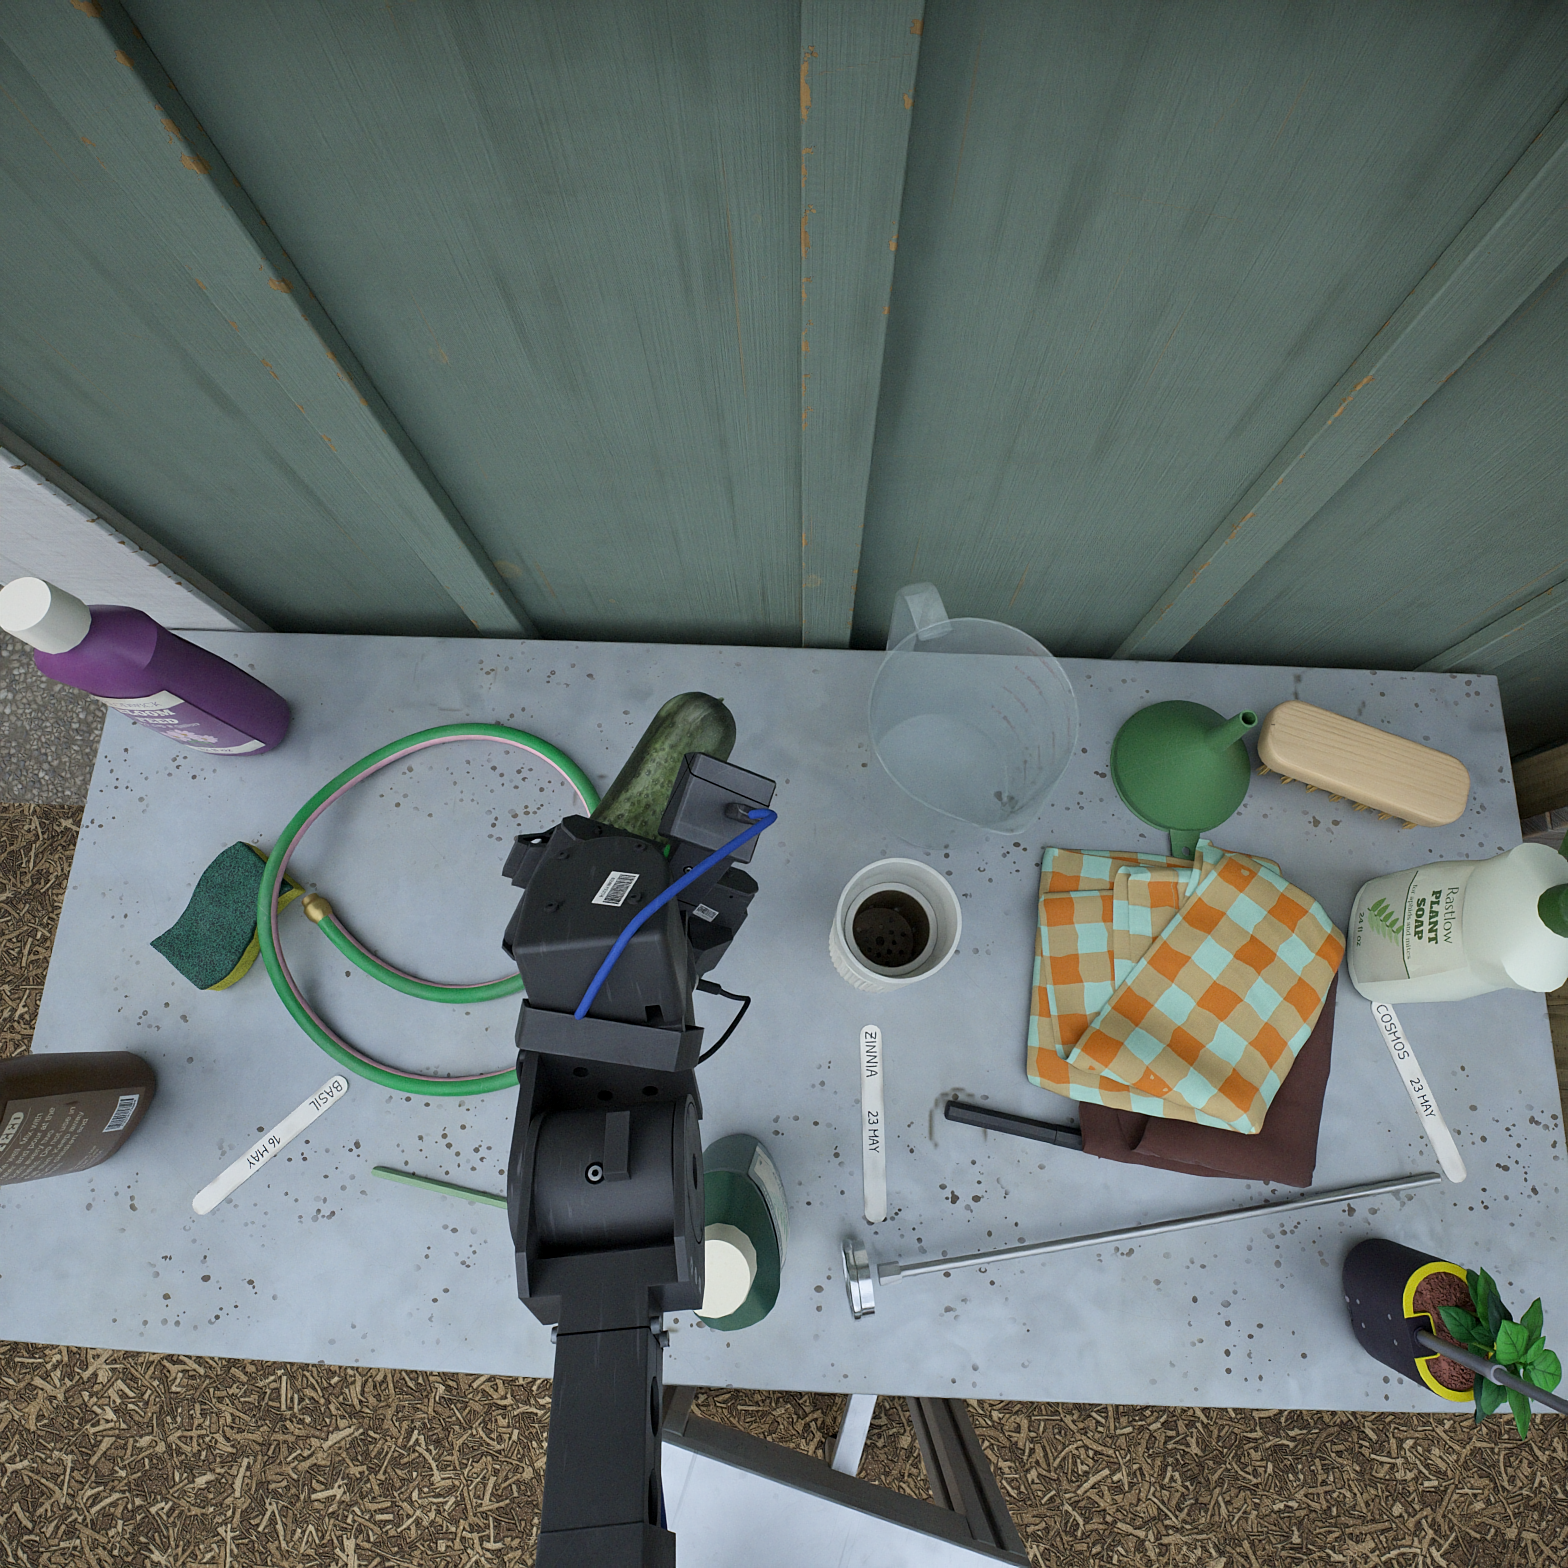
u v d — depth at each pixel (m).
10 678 1.747
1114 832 0.771
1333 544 0.663
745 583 0.767
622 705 0.804
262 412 0.565
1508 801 0.773
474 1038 0.737
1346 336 0.466
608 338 0.493
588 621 0.852
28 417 0.576
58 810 1.681
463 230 0.427
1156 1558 1.369
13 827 1.674
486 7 0.329
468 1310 0.688
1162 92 0.348
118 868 0.775
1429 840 0.766
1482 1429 1.403
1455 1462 1.392
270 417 0.570
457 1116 0.722
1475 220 0.389
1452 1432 1.403
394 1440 1.422
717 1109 0.721
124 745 0.802
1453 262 0.404
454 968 0.751
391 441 0.562
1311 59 0.332
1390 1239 0.691
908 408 0.540
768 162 0.387
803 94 0.339
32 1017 1.589
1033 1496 1.392
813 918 0.757
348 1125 0.721
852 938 0.628
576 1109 0.371
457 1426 1.426
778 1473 0.639
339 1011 0.743
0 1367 1.452
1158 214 0.402
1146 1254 0.691
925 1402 0.884
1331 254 0.417
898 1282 0.660
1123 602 0.769
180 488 0.653
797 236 0.423
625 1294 0.318
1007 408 0.536
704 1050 0.732
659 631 0.868
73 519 0.650
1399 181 0.379
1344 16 0.317
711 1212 0.524
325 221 0.424
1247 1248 0.691
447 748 0.797
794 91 0.356
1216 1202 0.699
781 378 0.519
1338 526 0.639
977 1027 0.734
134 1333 0.686
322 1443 1.422
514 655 0.817
